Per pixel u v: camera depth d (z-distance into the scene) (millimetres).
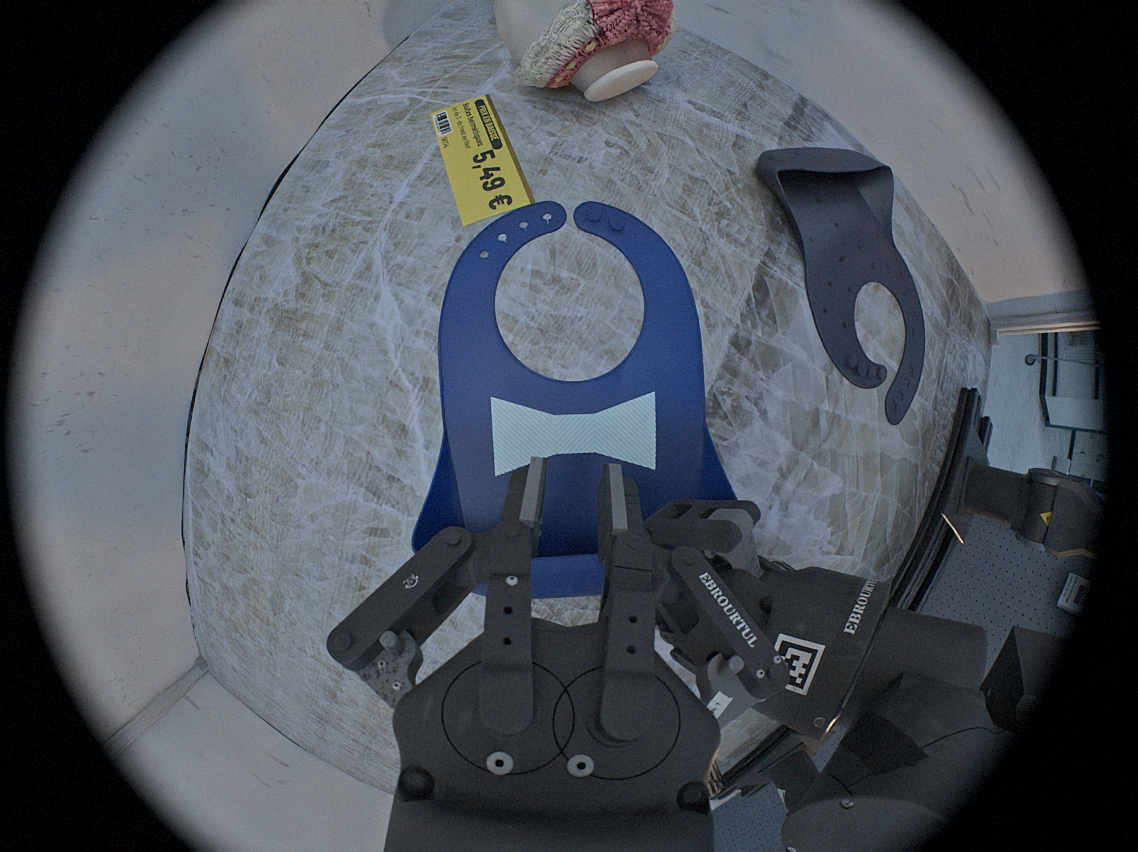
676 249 229
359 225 225
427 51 196
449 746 54
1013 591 297
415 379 241
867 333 234
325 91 177
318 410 243
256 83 102
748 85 201
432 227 227
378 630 75
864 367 232
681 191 223
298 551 258
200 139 98
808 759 236
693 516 150
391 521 253
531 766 52
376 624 76
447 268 231
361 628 74
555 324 237
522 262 231
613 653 73
